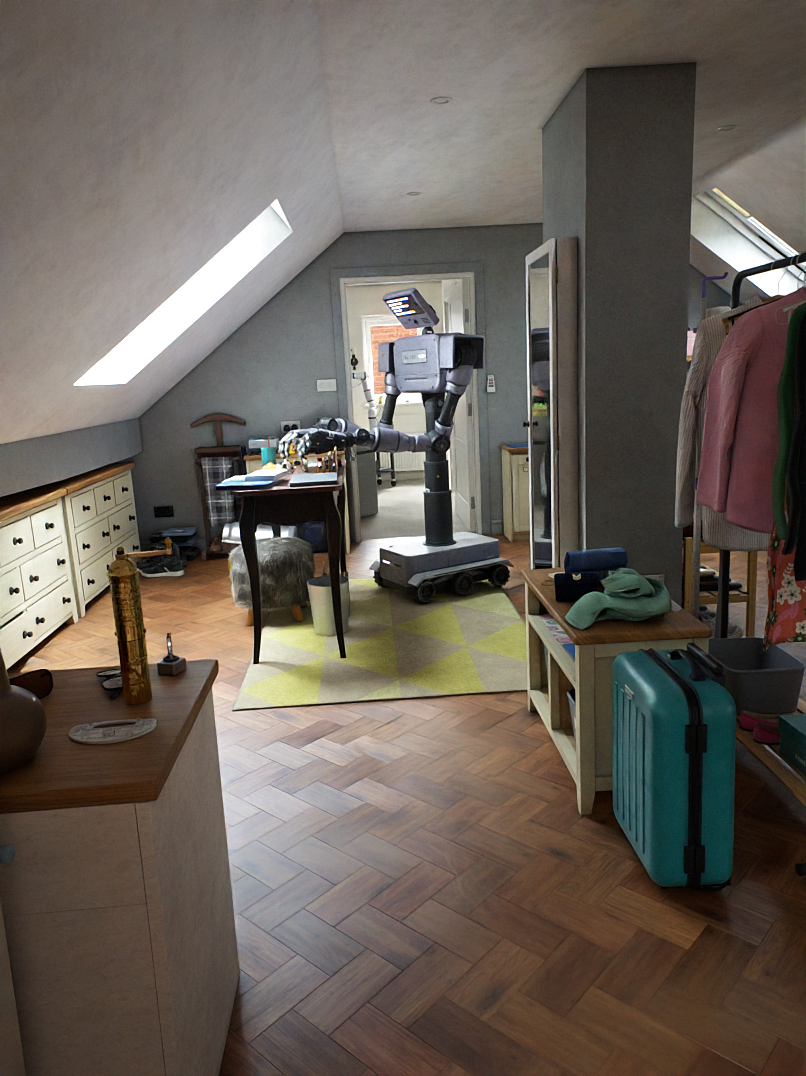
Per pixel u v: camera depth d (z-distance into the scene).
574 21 2.541
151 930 1.255
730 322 2.311
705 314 2.895
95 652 4.106
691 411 2.427
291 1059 1.611
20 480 4.025
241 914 2.042
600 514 3.273
